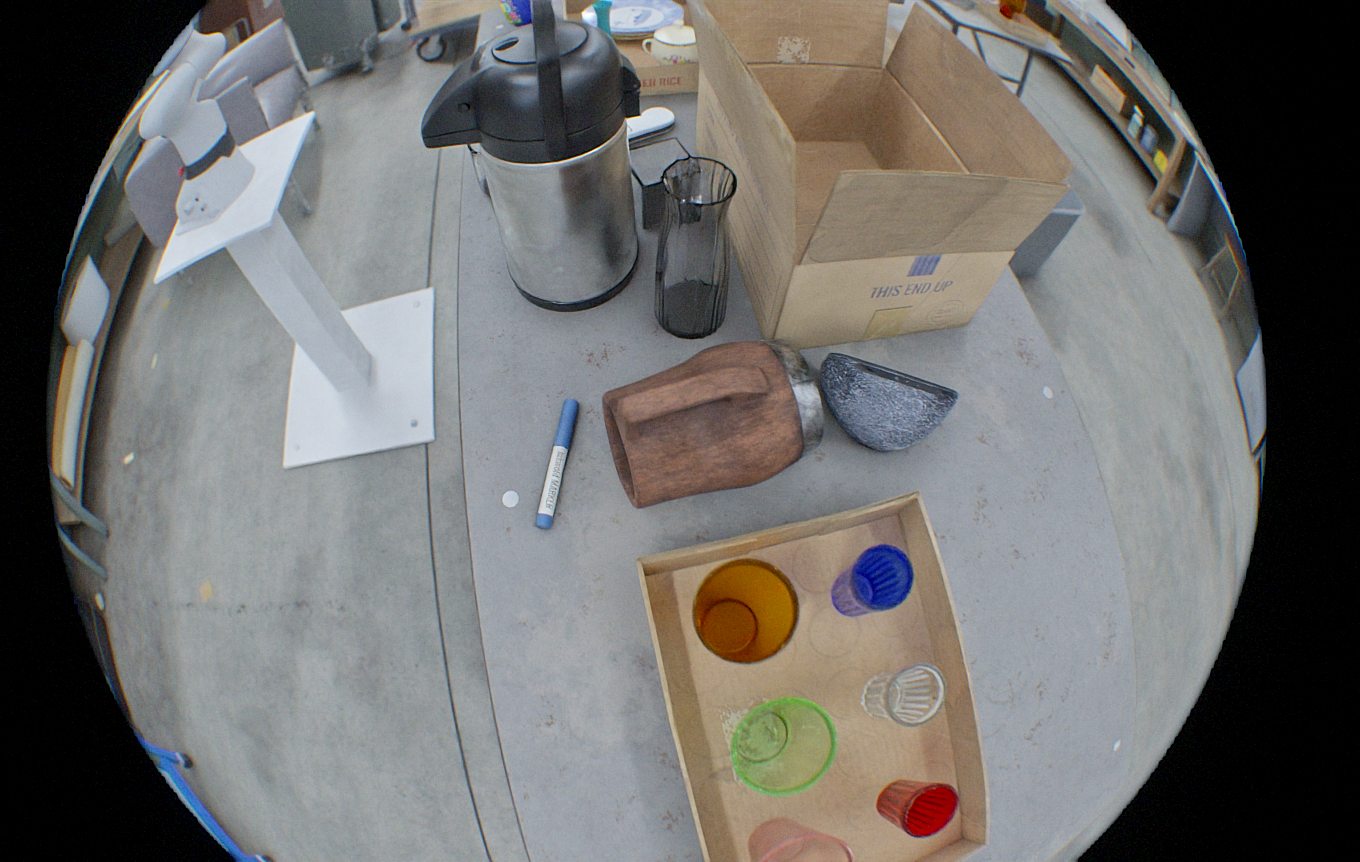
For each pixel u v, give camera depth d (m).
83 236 1.320
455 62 2.226
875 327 0.636
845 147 0.809
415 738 1.101
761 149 0.491
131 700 0.951
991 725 0.468
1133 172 2.105
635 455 0.486
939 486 0.587
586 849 0.432
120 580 1.173
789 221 0.478
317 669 1.154
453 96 0.433
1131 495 1.320
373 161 1.910
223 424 1.438
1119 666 0.472
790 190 0.440
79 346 1.206
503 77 0.410
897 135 0.715
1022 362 0.655
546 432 0.617
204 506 1.322
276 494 1.348
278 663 1.148
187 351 1.563
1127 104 1.973
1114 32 1.712
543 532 0.571
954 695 0.463
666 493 0.511
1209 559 1.177
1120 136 2.289
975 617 0.523
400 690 1.150
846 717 0.485
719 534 0.570
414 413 1.436
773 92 0.717
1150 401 1.462
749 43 0.641
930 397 0.542
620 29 0.924
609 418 0.568
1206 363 1.548
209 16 1.856
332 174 1.899
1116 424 1.425
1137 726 0.973
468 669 1.181
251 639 1.167
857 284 0.556
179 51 0.417
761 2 0.589
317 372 1.494
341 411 1.440
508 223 0.568
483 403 0.631
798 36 0.636
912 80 0.629
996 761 0.448
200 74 0.535
